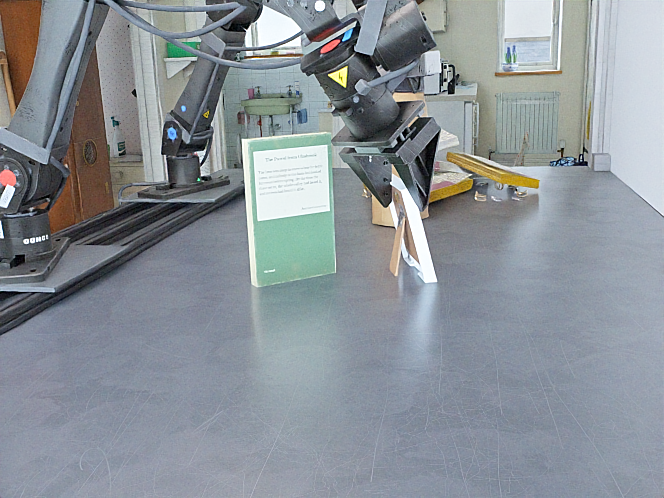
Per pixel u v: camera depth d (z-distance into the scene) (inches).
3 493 18.41
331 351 26.64
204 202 51.97
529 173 64.51
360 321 29.58
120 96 189.17
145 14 160.58
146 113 166.24
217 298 33.14
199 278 36.35
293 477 18.65
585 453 19.28
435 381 23.87
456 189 52.60
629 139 56.73
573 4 269.59
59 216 116.88
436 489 17.91
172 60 168.17
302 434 20.79
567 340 26.87
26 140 33.16
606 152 65.35
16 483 18.83
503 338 27.28
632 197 52.43
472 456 19.33
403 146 30.98
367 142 31.52
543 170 65.88
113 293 34.42
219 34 48.97
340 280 35.18
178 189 54.07
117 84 188.47
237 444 20.37
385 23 29.33
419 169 32.92
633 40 55.82
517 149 284.87
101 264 36.14
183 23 179.61
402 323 29.19
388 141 30.61
